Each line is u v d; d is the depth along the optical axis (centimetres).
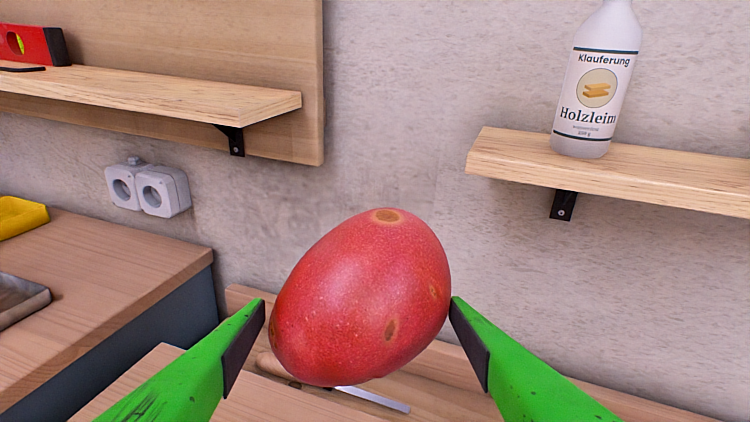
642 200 34.9
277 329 16.1
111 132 72.7
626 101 44.6
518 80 47.3
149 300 62.5
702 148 44.0
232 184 68.1
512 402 10.9
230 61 54.5
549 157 38.8
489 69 47.9
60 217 81.3
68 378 53.6
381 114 54.5
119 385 53.6
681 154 42.1
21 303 54.4
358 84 54.0
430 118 52.5
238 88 52.1
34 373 48.3
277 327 16.1
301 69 51.5
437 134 53.1
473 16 46.3
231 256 75.1
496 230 55.6
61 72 55.6
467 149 52.5
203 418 10.9
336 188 61.6
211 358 12.1
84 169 79.1
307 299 15.5
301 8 48.4
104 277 64.5
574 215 51.3
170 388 10.4
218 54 54.7
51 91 49.4
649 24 41.3
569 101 37.9
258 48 52.4
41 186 85.8
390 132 55.1
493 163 37.9
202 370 11.4
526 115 48.6
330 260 15.8
